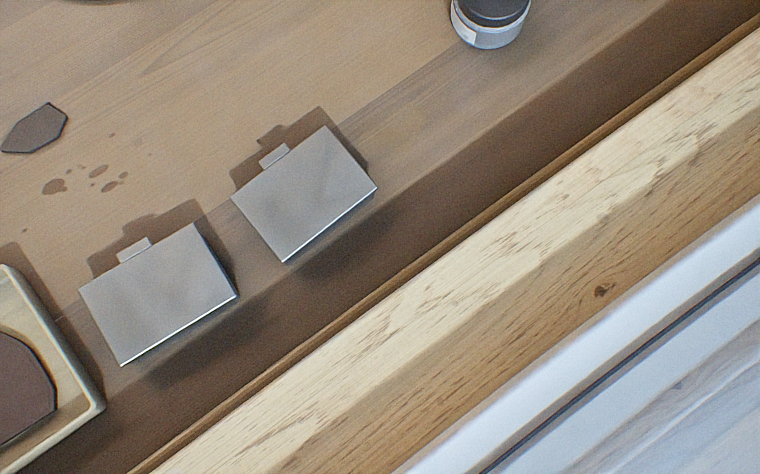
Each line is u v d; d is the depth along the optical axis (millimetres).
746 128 498
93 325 538
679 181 490
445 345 465
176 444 481
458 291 472
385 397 457
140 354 507
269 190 533
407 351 464
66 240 552
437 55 588
